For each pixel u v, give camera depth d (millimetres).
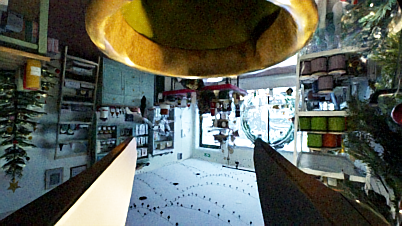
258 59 175
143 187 3647
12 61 1034
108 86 3416
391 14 214
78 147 3381
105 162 66
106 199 64
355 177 929
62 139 3164
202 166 5425
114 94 3513
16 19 1139
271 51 157
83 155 3410
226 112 2552
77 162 3365
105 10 84
